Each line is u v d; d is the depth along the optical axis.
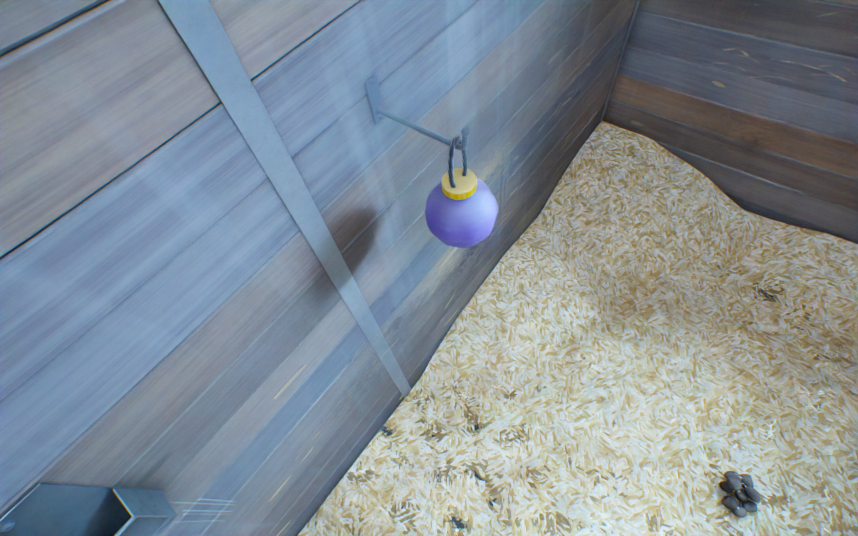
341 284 0.983
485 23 0.923
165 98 0.487
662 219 2.003
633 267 2.034
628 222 2.015
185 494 0.913
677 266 2.018
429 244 1.270
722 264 2.029
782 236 1.976
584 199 2.072
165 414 0.742
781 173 1.853
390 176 0.928
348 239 0.921
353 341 1.189
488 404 1.814
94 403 0.618
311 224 0.794
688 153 2.048
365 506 1.666
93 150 0.457
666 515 1.548
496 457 1.706
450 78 0.922
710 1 1.568
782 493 1.549
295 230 0.773
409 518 1.631
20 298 0.474
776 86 1.634
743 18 1.546
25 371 0.519
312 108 0.662
